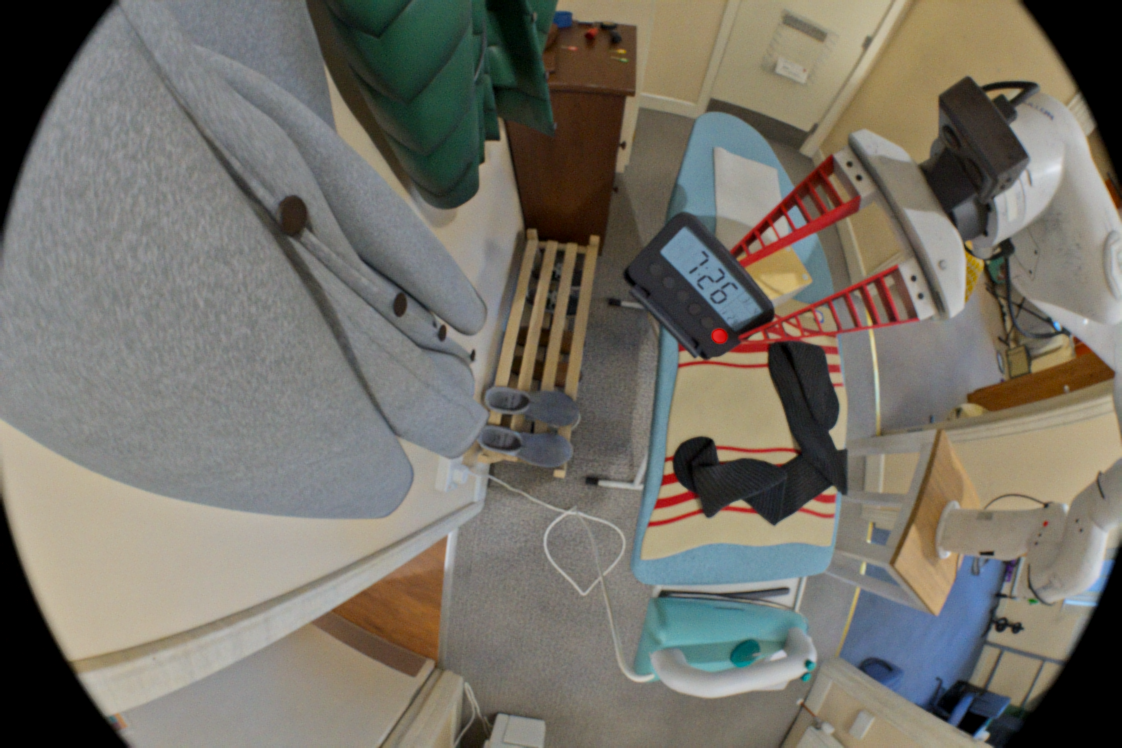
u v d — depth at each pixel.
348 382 0.158
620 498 1.159
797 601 0.325
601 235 1.192
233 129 0.059
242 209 0.061
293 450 0.149
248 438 0.113
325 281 0.143
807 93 1.219
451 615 1.031
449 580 1.071
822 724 0.566
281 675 0.473
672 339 0.414
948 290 0.090
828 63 0.947
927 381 1.236
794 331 0.415
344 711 0.480
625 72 0.595
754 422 0.383
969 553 0.210
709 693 0.188
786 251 0.362
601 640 1.003
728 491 0.337
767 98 1.387
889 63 0.655
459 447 0.403
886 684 0.568
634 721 0.867
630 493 1.163
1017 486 0.286
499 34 0.296
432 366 0.277
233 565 0.167
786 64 1.089
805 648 0.213
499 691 0.927
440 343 0.357
